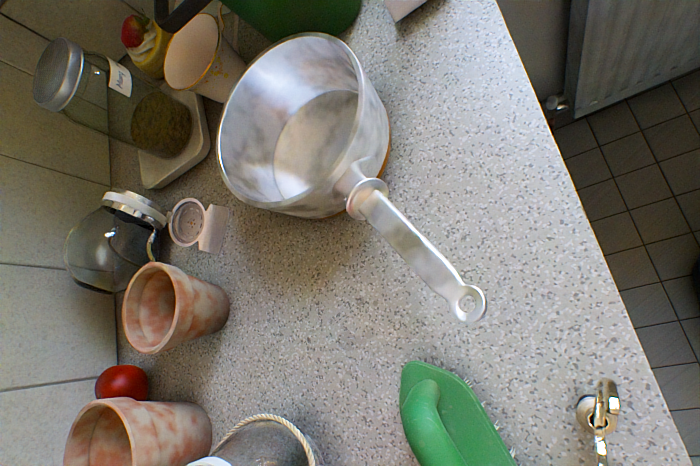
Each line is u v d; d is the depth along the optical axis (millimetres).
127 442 415
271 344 404
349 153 298
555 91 1030
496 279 304
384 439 329
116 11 568
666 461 239
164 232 522
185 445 383
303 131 420
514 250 301
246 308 428
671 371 918
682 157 970
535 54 868
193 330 390
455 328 314
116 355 527
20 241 470
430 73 360
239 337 427
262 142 419
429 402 248
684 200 955
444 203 335
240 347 424
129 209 457
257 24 389
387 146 354
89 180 577
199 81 410
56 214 516
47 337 462
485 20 341
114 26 589
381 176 369
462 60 346
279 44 351
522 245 298
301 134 420
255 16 376
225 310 432
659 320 943
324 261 387
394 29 387
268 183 414
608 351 261
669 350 926
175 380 467
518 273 297
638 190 1005
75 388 471
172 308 439
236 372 422
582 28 693
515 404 284
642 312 962
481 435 260
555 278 284
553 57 892
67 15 559
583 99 905
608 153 1051
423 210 343
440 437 230
